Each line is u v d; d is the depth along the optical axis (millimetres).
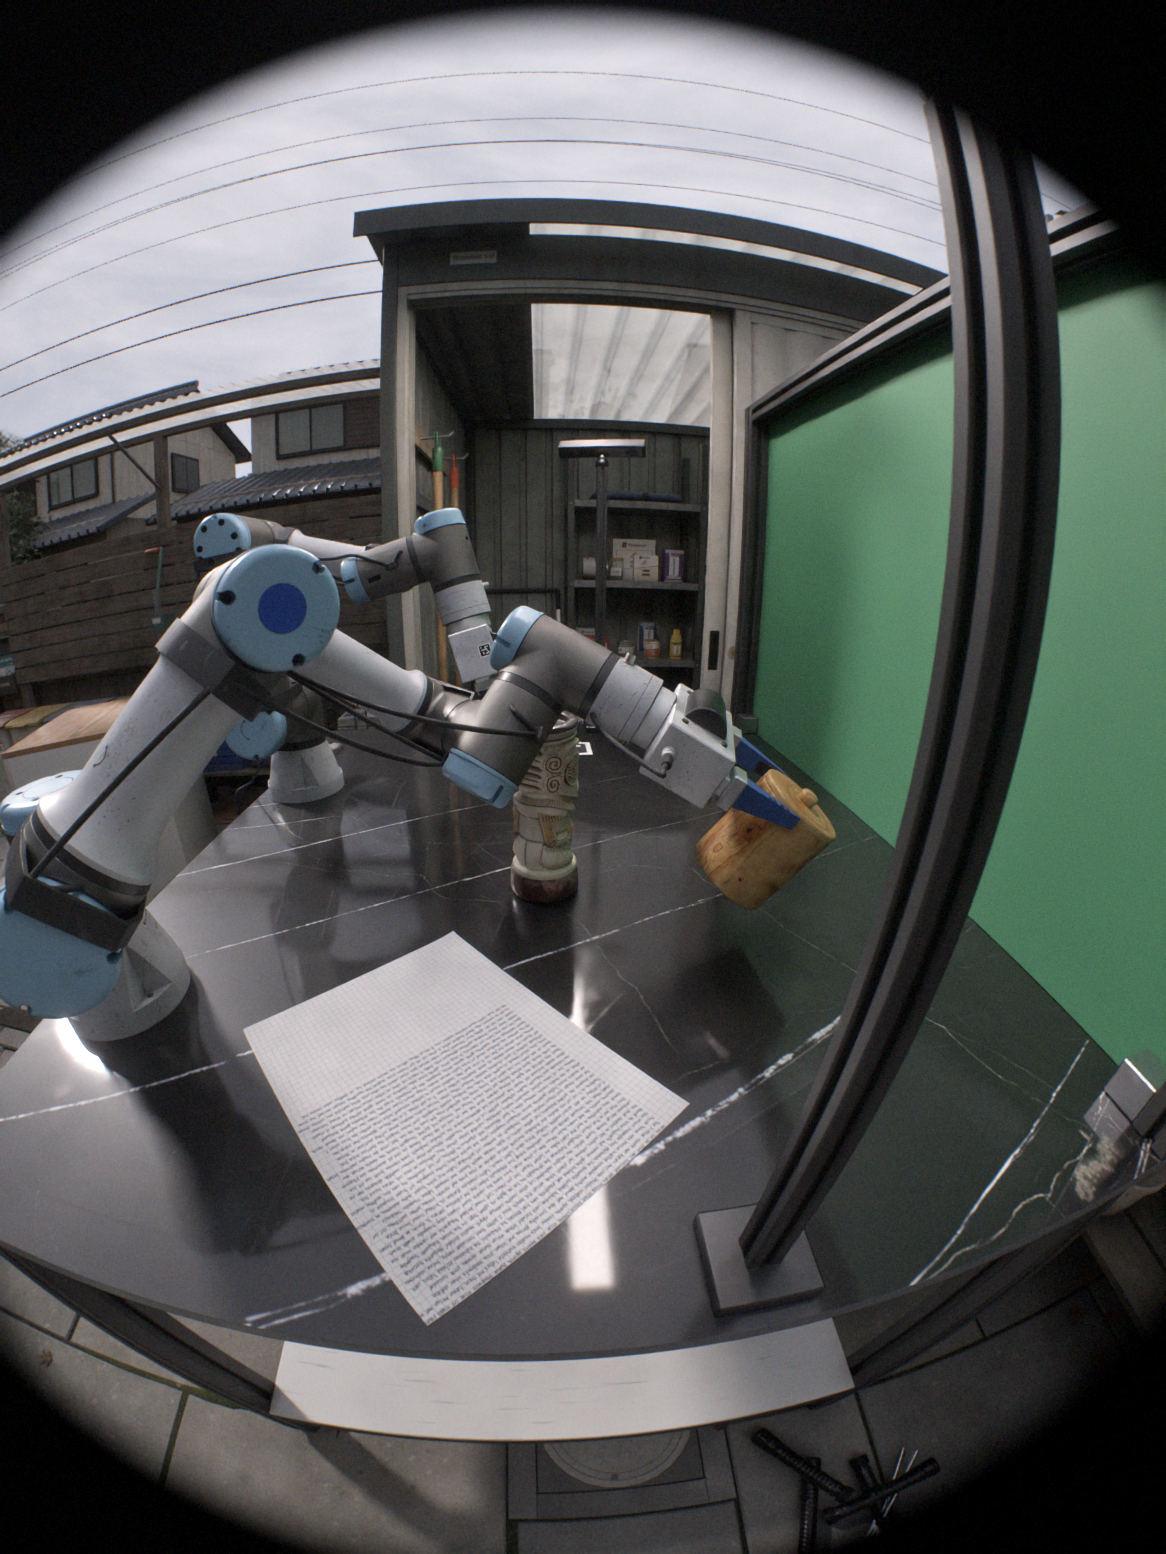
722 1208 268
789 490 909
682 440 2420
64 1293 240
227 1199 254
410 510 1217
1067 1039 344
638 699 435
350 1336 193
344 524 2505
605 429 2377
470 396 2053
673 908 567
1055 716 399
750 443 966
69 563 2402
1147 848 301
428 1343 195
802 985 449
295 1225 247
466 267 946
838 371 622
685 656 2643
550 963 487
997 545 94
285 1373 490
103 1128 277
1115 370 247
